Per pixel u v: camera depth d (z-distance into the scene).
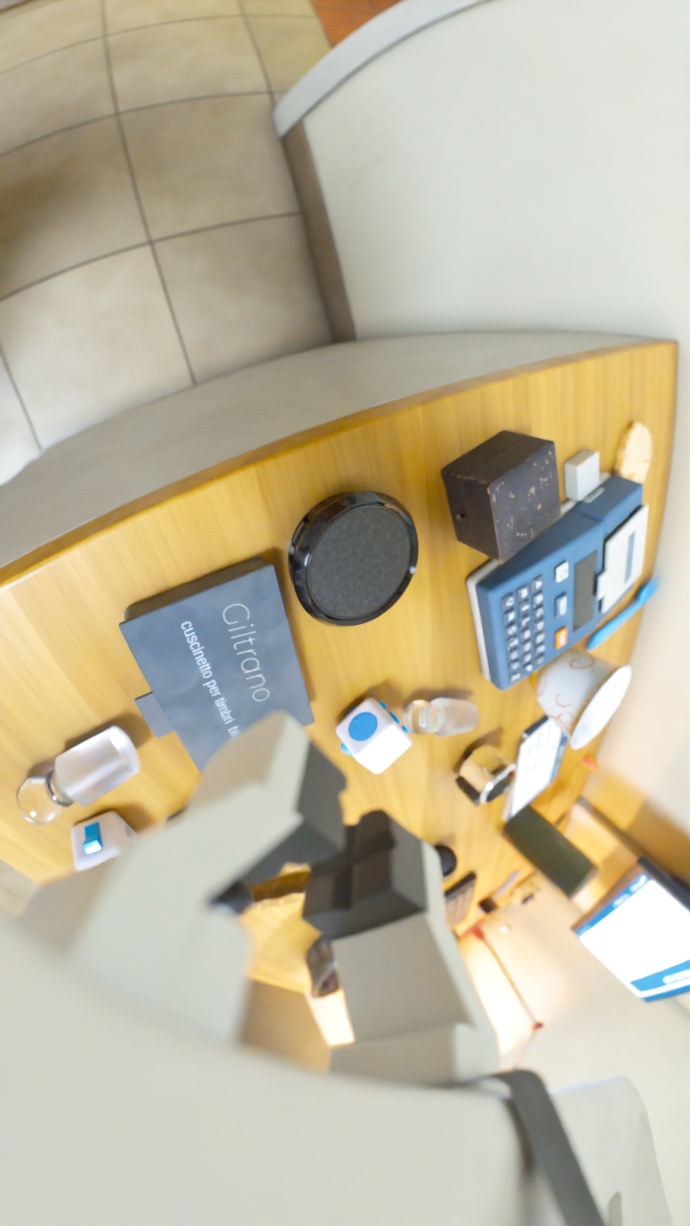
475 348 0.373
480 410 0.228
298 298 0.805
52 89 0.313
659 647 0.504
